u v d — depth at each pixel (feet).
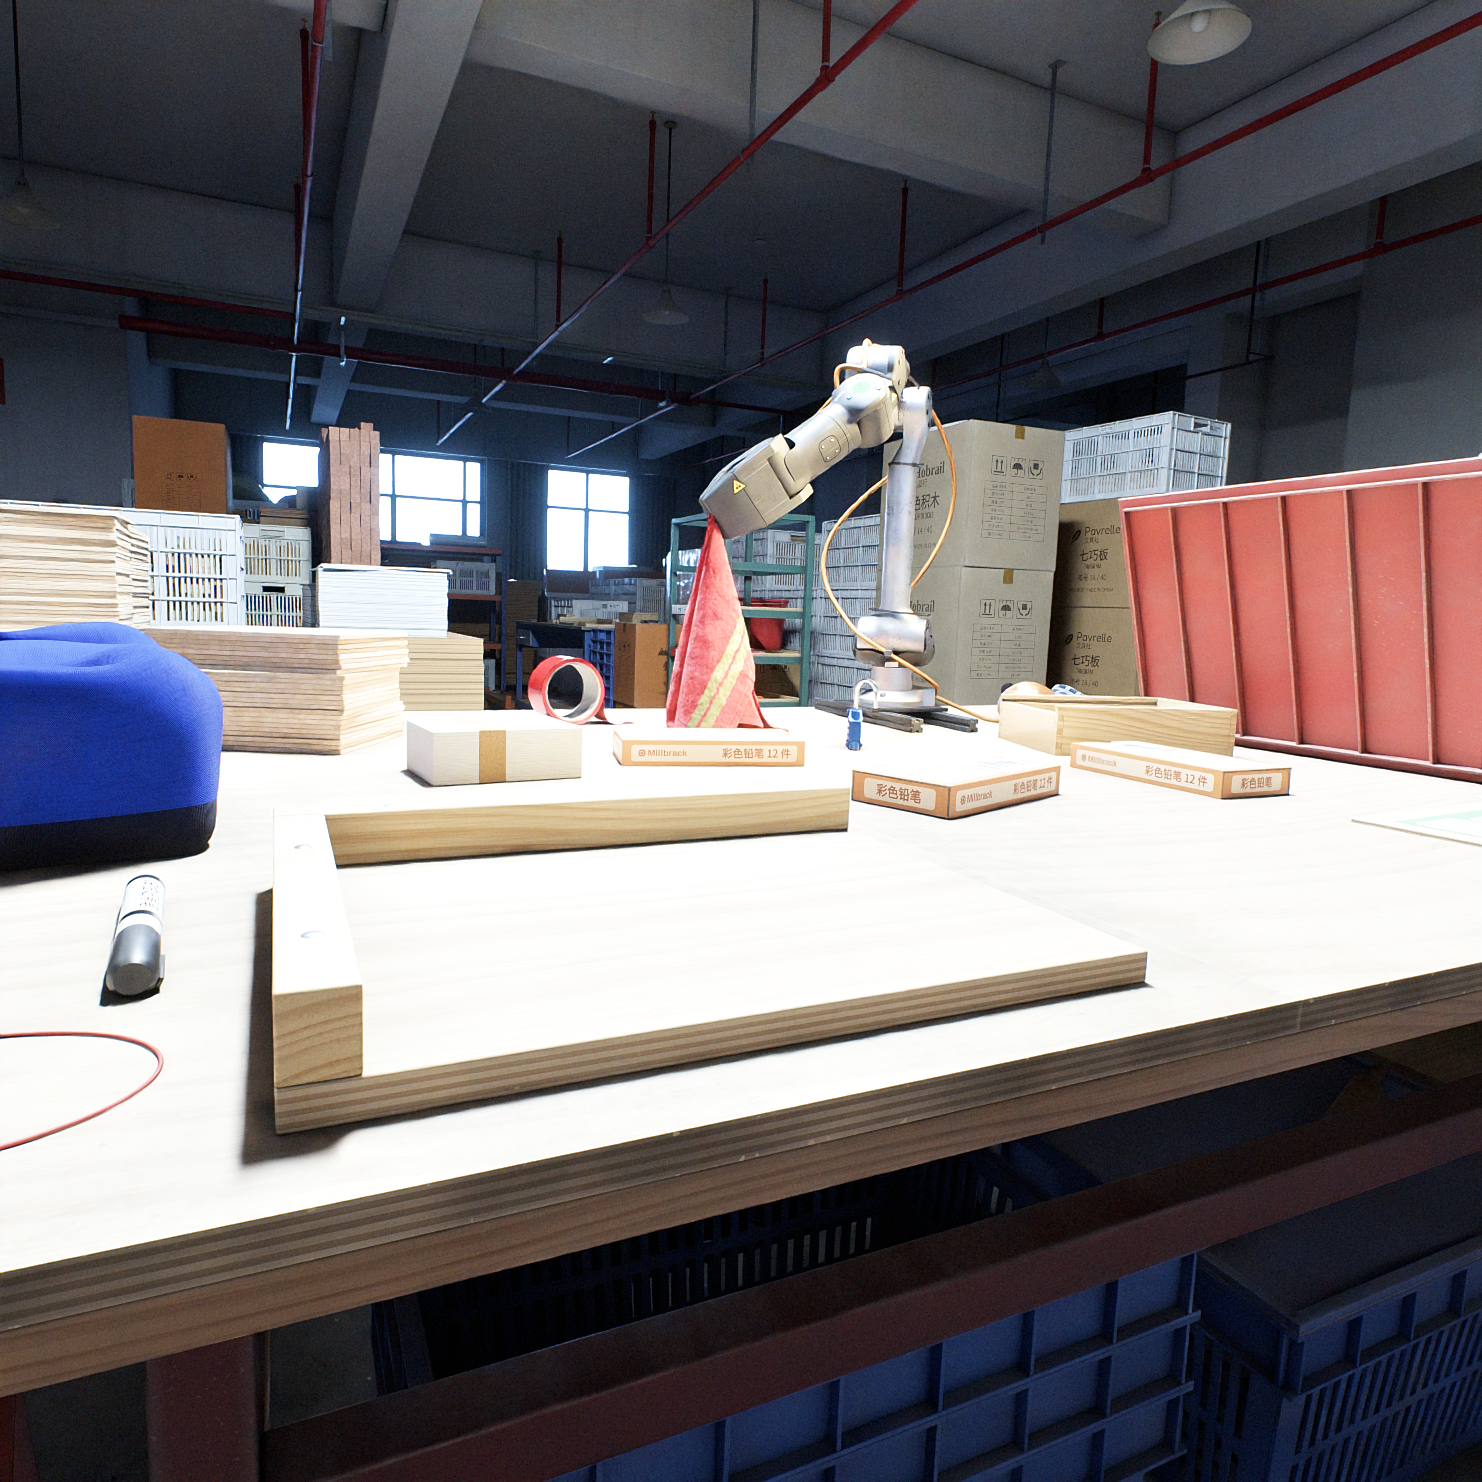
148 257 23.528
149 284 23.217
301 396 41.469
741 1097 1.057
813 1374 1.729
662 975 1.271
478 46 14.005
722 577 3.879
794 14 15.524
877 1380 2.154
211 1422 1.300
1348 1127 2.466
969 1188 3.336
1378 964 1.559
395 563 30.305
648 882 1.704
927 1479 2.236
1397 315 19.575
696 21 14.872
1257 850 2.343
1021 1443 2.340
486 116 19.535
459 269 26.549
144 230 23.428
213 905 1.646
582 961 1.311
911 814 2.628
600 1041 1.080
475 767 2.836
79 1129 0.947
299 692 3.260
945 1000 1.285
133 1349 0.793
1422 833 2.583
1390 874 2.153
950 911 1.597
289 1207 0.838
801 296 29.864
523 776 2.916
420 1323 2.151
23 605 4.065
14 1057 1.088
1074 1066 1.216
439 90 14.250
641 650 16.080
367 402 42.591
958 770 2.834
